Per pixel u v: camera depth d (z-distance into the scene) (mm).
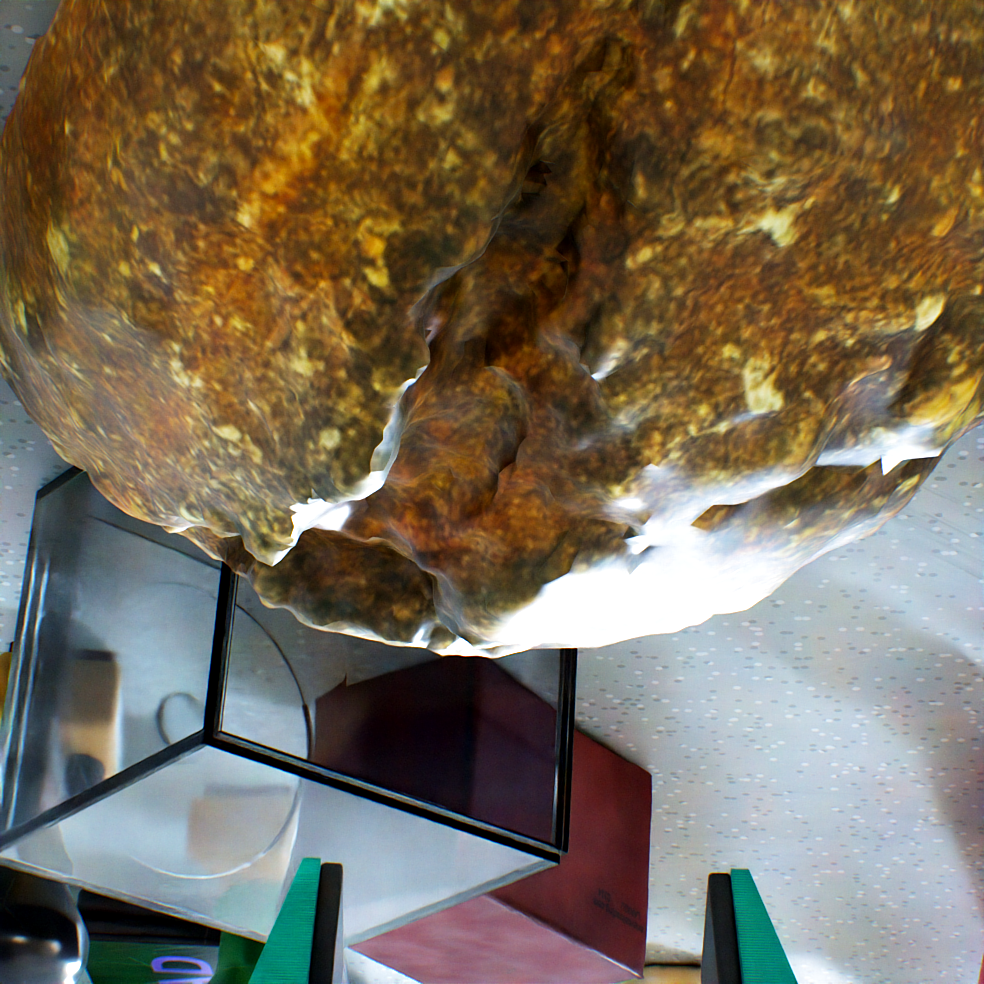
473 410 344
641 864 630
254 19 311
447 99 308
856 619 567
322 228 320
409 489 360
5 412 510
